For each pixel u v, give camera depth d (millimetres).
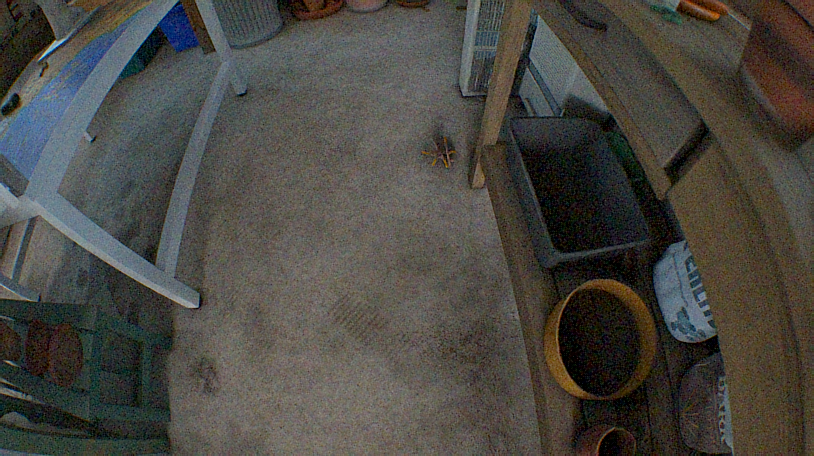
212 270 1037
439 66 1543
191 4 1413
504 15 625
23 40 1210
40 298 926
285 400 841
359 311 975
